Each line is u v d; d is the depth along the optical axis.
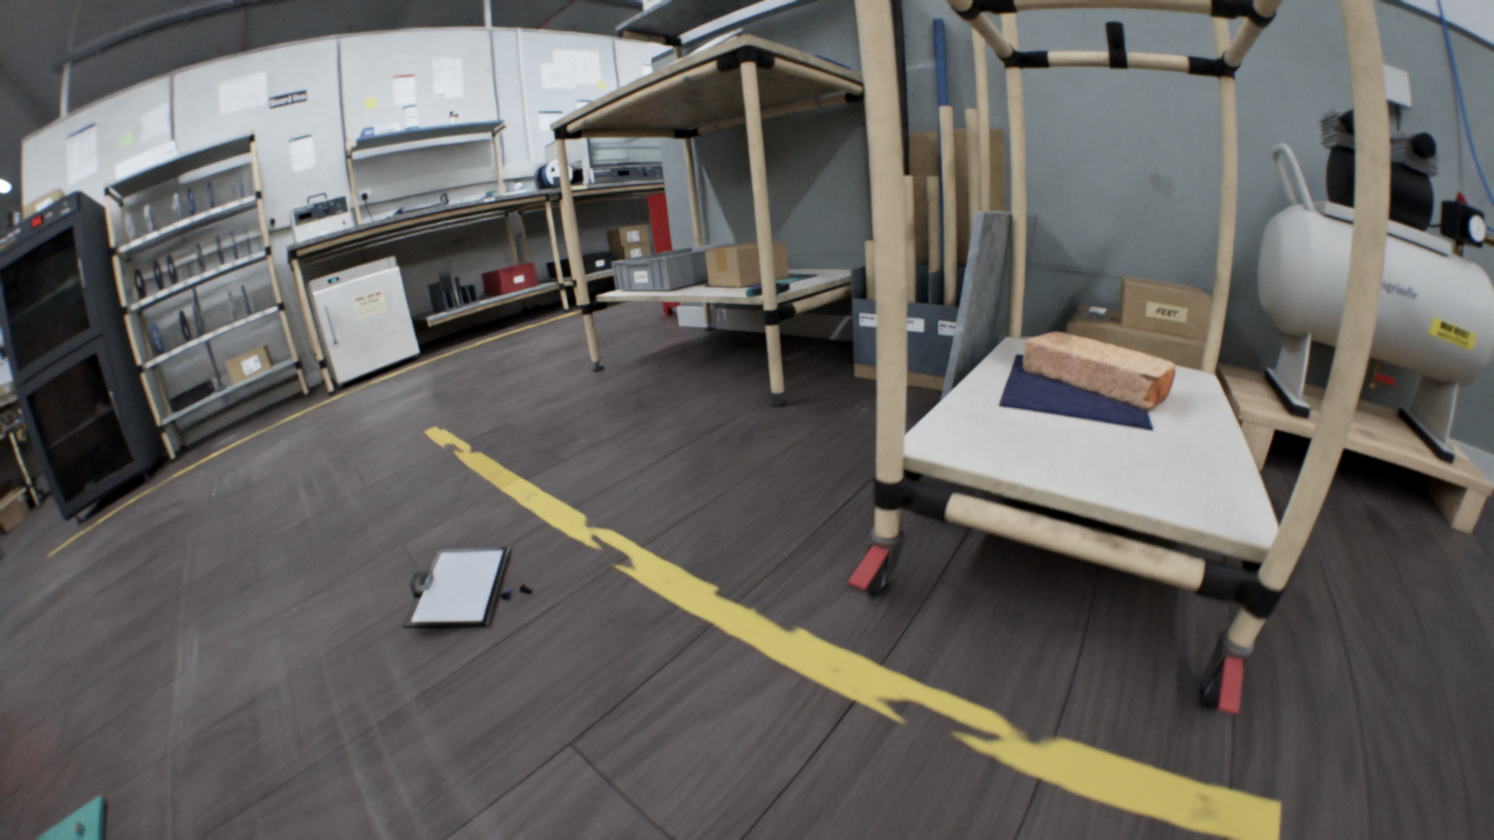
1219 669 0.318
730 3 1.148
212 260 1.547
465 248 2.796
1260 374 0.792
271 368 1.809
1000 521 0.434
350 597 0.593
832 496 0.758
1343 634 0.321
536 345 2.048
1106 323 0.881
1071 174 0.959
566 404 1.270
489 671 0.482
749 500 0.770
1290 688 0.303
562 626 0.547
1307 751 0.238
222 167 1.423
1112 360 0.582
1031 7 0.418
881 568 0.532
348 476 0.998
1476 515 0.291
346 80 1.812
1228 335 0.856
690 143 1.575
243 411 1.881
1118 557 0.366
